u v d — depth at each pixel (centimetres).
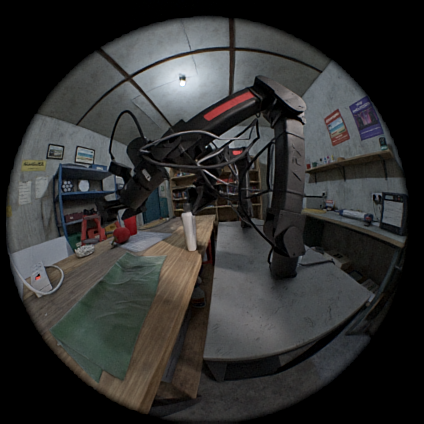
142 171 17.7
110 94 54.3
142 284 17.9
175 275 21.8
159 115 138.7
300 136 12.6
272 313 11.9
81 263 21.7
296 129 12.5
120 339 6.3
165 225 75.4
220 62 47.6
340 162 54.2
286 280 18.0
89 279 16.0
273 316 11.3
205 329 44.0
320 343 8.5
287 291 15.2
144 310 12.1
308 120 86.4
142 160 17.1
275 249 21.0
